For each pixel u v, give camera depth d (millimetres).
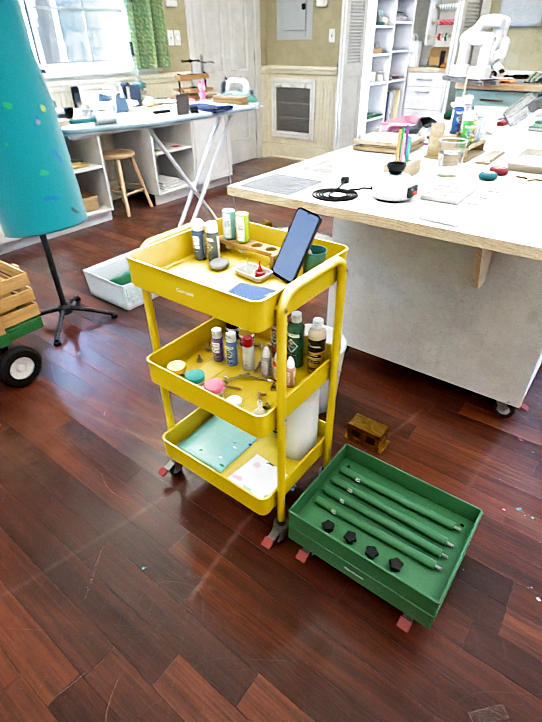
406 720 980
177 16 4150
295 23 4826
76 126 2101
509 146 1699
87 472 1556
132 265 1056
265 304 883
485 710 993
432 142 1529
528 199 1146
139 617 1162
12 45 1668
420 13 5549
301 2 4692
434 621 1146
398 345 1833
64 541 1342
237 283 1093
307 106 5178
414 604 1047
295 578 1241
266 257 1221
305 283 929
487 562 1272
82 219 2047
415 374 1986
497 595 1197
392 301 1756
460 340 1660
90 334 2291
